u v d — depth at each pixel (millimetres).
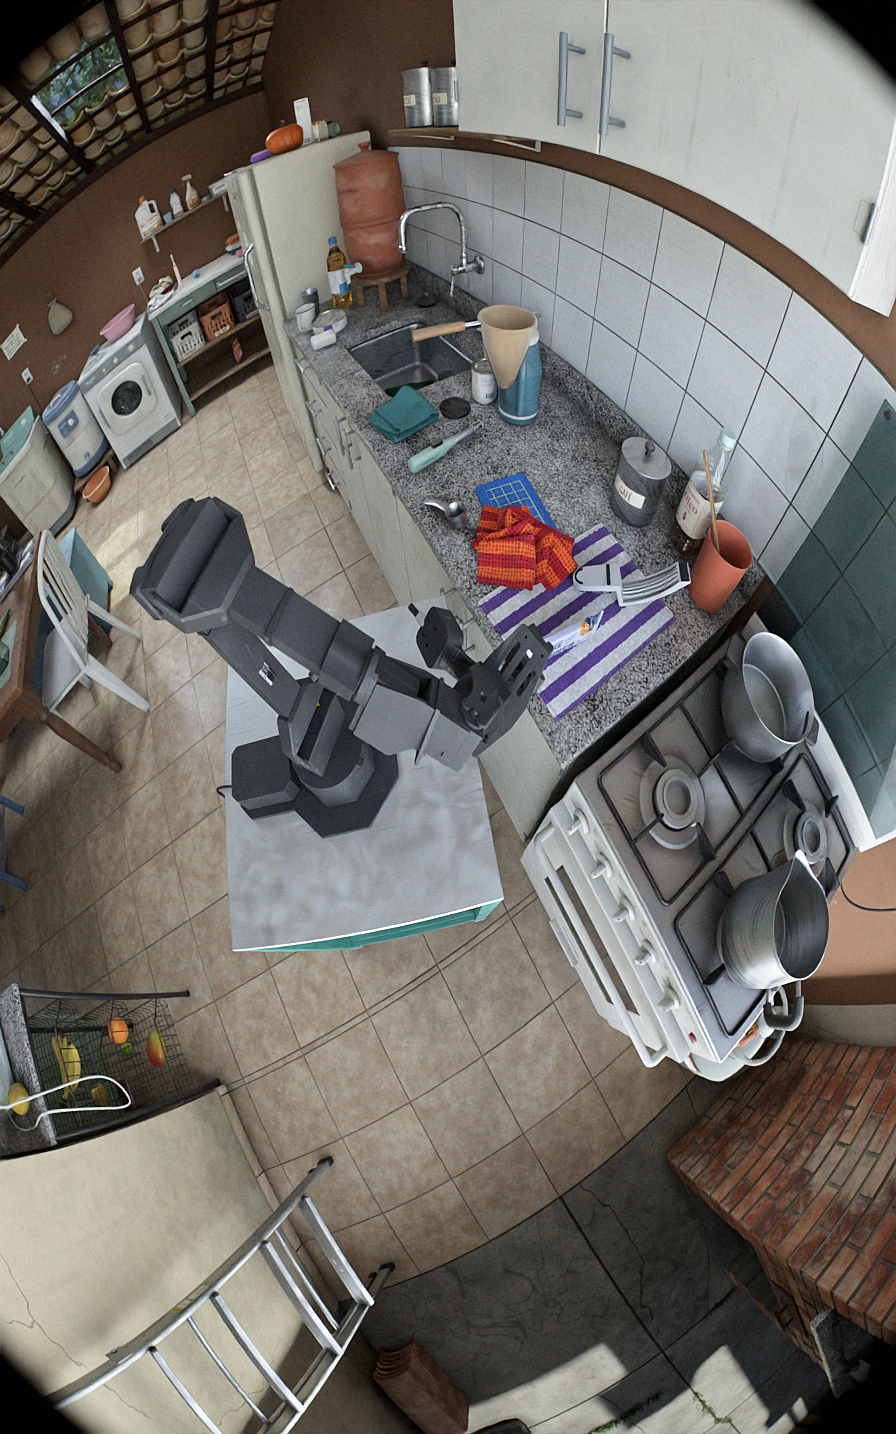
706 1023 543
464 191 886
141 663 1893
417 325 1322
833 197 124
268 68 1105
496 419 1010
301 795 687
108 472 2486
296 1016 1326
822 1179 440
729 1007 546
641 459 757
